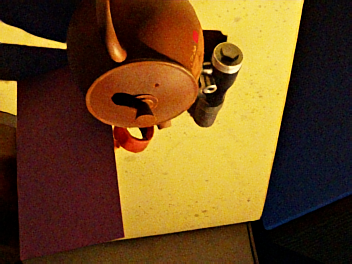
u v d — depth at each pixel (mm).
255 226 3202
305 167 1190
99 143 442
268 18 472
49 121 463
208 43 488
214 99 515
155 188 683
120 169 637
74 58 397
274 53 510
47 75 486
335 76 1216
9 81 491
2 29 439
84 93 402
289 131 1241
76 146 446
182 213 749
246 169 676
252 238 789
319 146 1186
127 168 637
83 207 421
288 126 1247
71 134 452
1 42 451
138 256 784
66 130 455
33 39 454
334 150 1163
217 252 783
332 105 1198
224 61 472
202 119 548
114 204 416
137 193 687
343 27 1242
